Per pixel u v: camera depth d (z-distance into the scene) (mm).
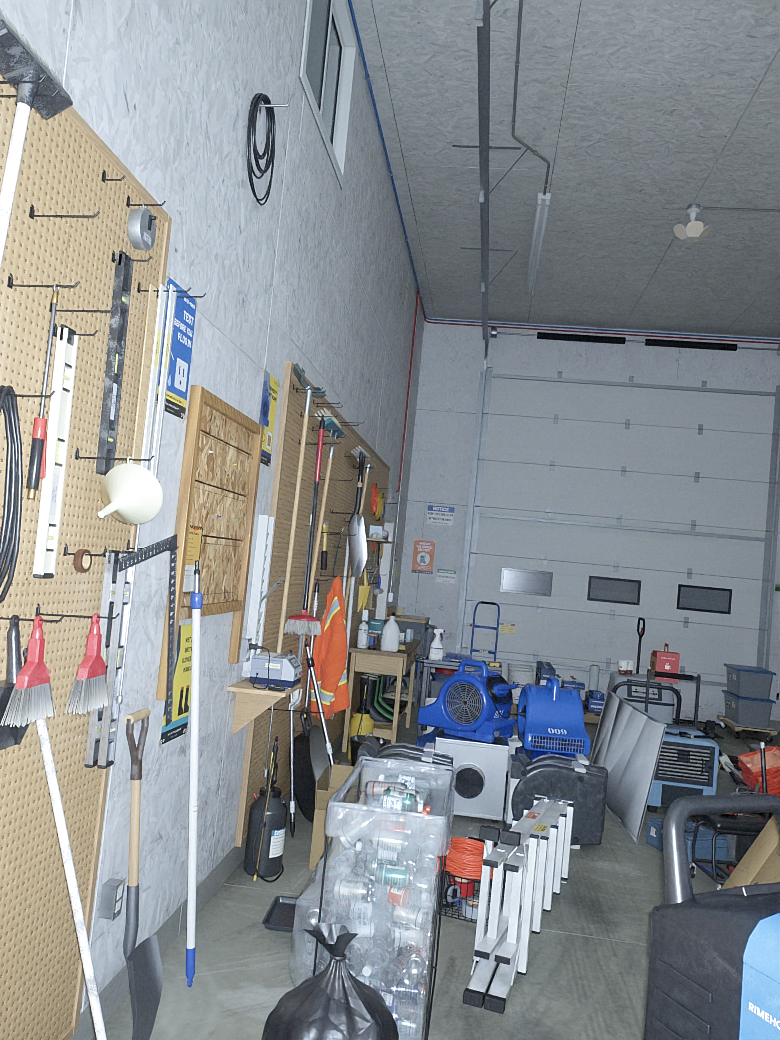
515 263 9056
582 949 3737
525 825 3957
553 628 10793
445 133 6509
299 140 4278
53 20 2016
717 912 1791
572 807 4559
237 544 3763
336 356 5662
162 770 3141
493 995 3166
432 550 11080
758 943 1682
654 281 9210
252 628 4085
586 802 5107
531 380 11038
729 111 5874
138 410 2475
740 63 5345
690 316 10266
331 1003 2444
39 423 1835
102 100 2272
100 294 2292
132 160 2472
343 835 2870
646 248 8342
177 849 3387
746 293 9323
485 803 5452
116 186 2332
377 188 6697
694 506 10713
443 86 5885
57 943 2388
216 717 3736
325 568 5396
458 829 5266
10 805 2074
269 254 3918
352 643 7318
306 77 4234
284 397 4351
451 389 11201
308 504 5091
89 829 2519
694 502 10717
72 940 2479
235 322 3517
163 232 2664
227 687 3853
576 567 10815
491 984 3237
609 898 4369
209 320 3211
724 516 10666
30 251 1948
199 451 3181
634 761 5769
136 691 2835
